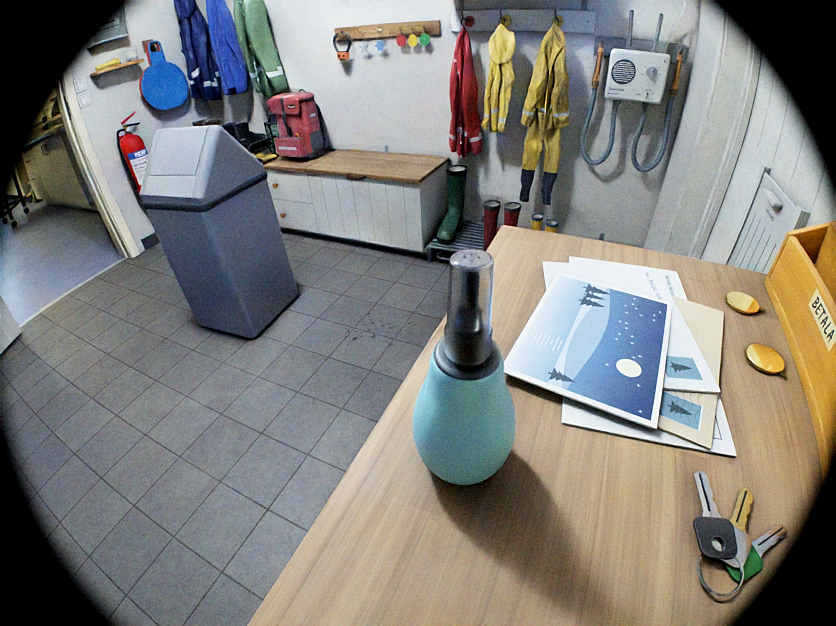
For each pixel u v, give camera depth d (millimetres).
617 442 225
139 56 2009
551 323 303
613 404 237
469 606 162
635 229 1912
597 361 268
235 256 1440
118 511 1033
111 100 1951
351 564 179
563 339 287
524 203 2087
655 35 1337
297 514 1041
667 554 172
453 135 1891
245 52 1988
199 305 1617
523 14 1539
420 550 183
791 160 707
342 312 1775
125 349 1628
